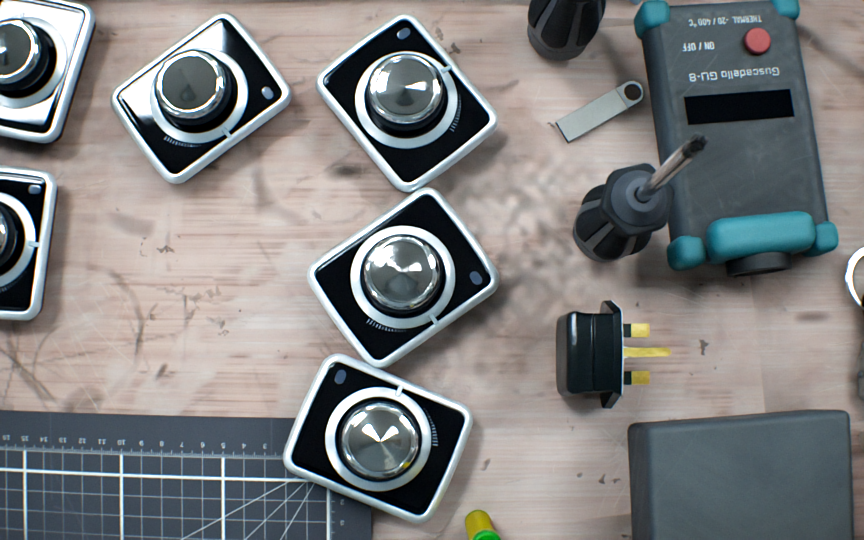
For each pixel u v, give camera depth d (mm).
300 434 513
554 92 556
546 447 536
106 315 544
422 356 541
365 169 552
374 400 521
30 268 528
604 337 494
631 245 490
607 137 554
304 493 529
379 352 523
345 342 542
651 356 497
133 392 539
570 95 556
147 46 560
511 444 536
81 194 551
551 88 557
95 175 552
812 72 558
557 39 513
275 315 544
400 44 540
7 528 527
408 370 540
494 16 561
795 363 540
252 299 545
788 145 526
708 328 542
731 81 530
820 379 539
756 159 526
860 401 538
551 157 552
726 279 545
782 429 485
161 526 527
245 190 551
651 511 482
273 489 529
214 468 530
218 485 529
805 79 535
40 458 531
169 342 542
